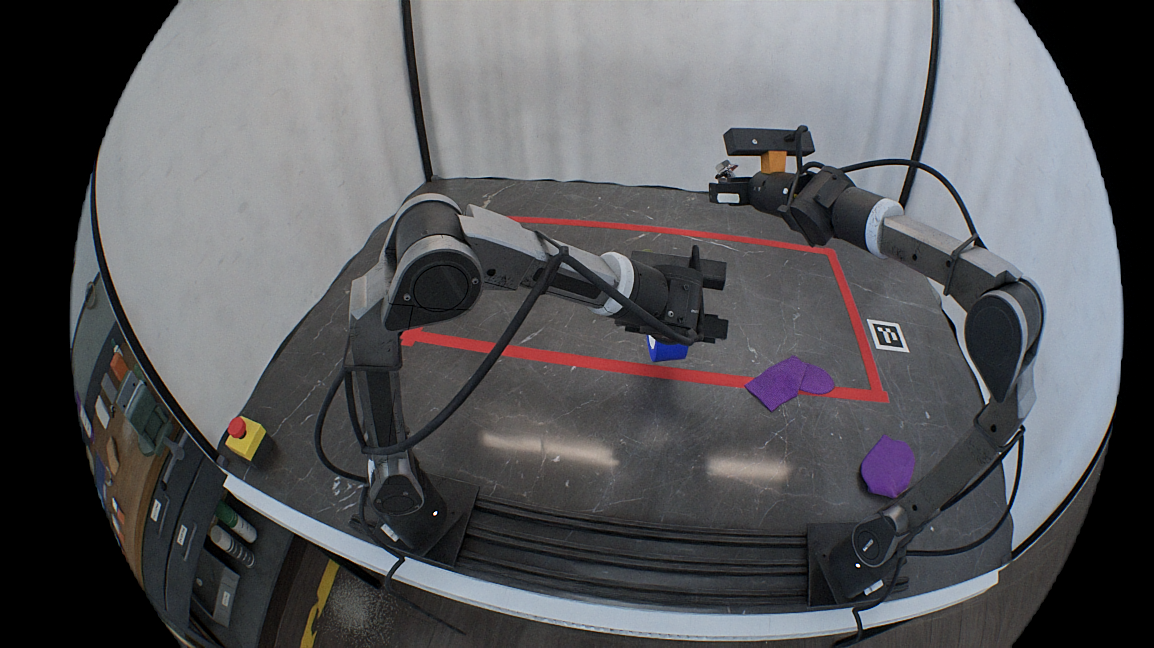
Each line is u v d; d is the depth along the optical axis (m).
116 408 0.596
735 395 0.740
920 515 0.330
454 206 0.346
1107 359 0.226
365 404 0.362
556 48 1.042
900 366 0.772
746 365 0.788
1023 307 0.207
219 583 0.784
